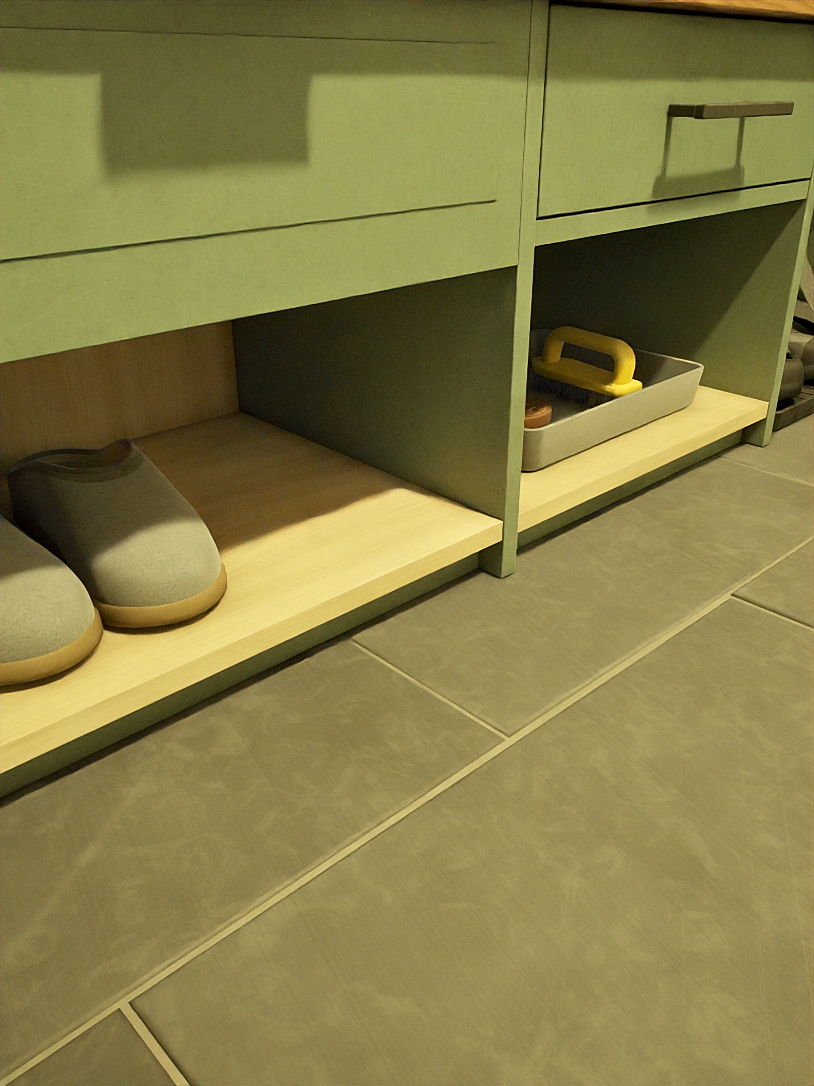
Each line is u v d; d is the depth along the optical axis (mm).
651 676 728
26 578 623
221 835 574
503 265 724
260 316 1022
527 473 941
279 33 529
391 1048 449
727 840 572
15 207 460
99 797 604
